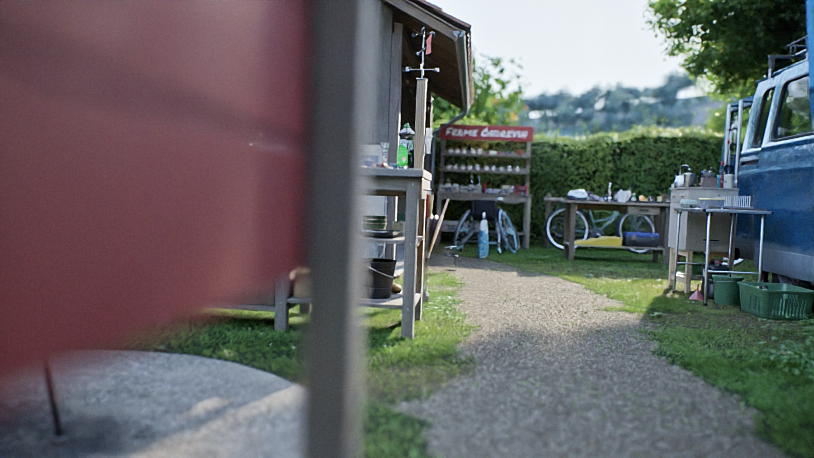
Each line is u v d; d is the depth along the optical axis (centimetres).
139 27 37.3
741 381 285.4
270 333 346.5
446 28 624.2
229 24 50.5
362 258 78.1
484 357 311.3
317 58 74.0
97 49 33.3
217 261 50.1
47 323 30.3
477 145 1140.5
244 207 55.5
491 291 541.6
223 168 50.5
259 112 58.3
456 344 328.0
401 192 396.1
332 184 74.5
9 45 27.2
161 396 232.9
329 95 74.1
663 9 959.1
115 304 36.0
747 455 199.0
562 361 309.3
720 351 343.3
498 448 197.0
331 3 73.6
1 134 26.8
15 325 28.1
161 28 39.8
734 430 220.6
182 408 220.9
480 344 339.3
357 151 74.1
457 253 901.7
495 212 931.9
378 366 287.3
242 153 54.5
